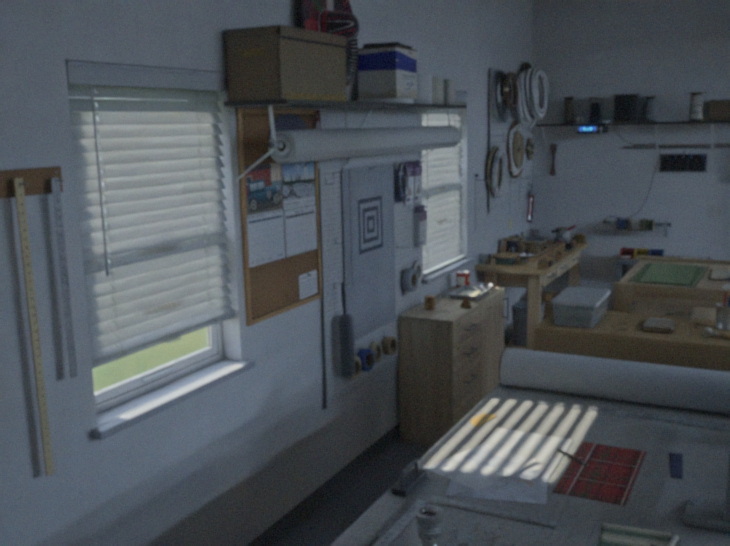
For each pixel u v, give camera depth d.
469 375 4.911
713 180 6.513
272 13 3.425
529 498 2.209
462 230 5.791
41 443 2.469
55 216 2.403
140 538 2.900
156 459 2.950
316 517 3.960
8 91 2.280
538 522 2.073
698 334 3.446
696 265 4.467
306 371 3.883
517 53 6.617
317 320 3.946
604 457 2.465
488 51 5.964
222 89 3.147
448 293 5.153
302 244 3.742
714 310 4.486
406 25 4.644
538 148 7.123
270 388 3.607
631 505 2.159
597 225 7.004
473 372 4.975
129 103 2.763
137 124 2.782
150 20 2.771
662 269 4.370
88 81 2.536
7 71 2.273
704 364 3.314
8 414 2.353
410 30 4.698
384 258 4.500
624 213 6.881
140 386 2.991
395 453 4.710
